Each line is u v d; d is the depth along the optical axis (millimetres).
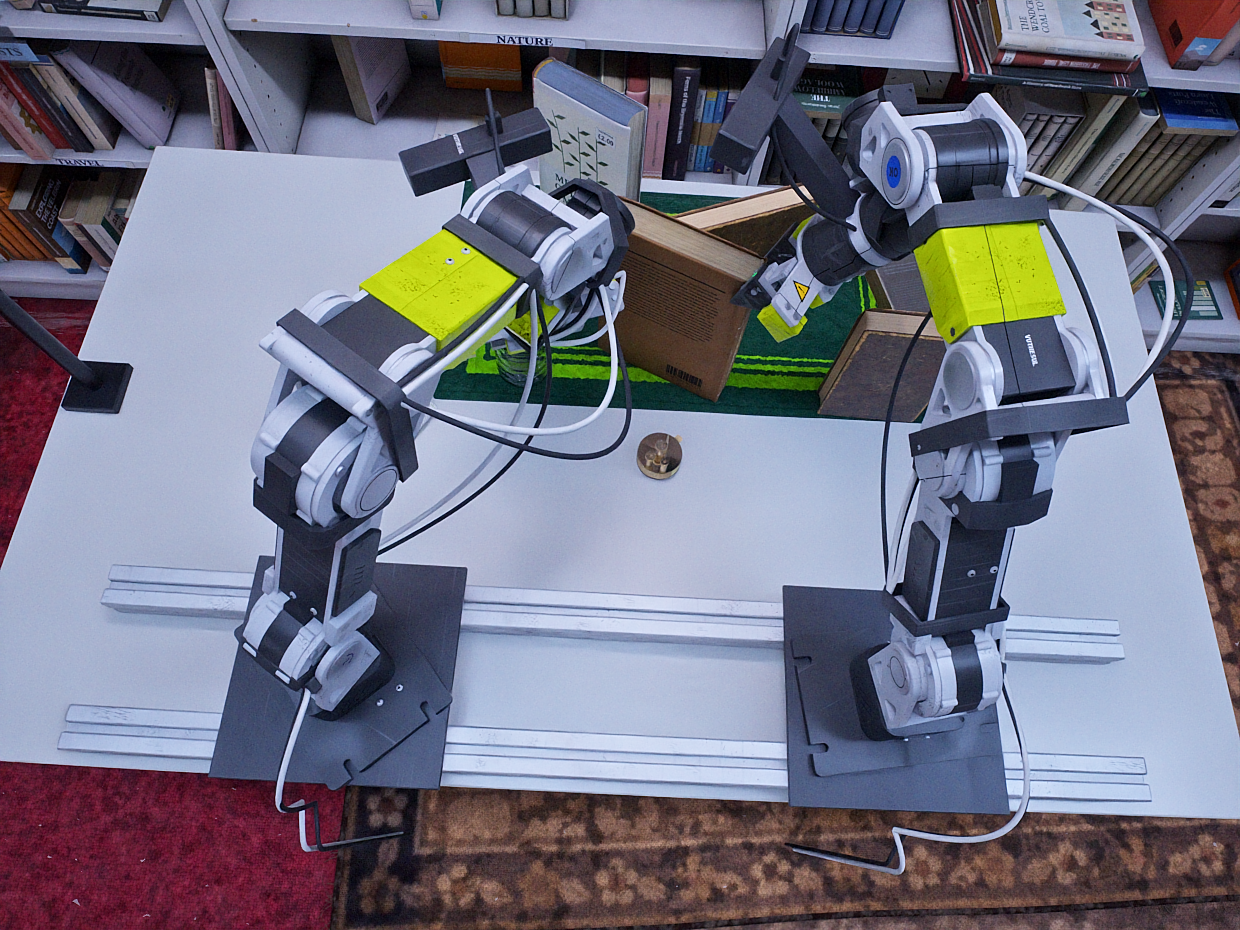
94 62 1229
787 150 598
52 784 1384
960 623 614
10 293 1753
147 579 781
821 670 767
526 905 1349
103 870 1336
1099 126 1273
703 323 806
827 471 911
